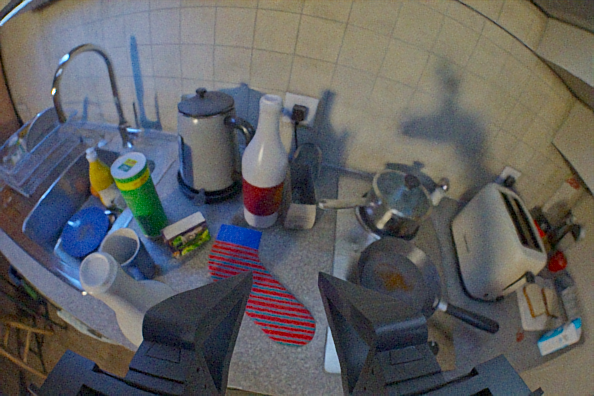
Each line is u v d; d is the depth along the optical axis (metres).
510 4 0.261
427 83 0.472
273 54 0.482
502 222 0.403
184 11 0.402
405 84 0.487
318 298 0.422
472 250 0.477
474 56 0.390
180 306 0.070
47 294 0.273
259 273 0.431
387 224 0.515
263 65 0.504
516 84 0.398
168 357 0.053
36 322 0.700
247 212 0.479
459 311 0.376
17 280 0.612
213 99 0.421
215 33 0.448
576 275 0.514
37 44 0.382
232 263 0.434
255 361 0.324
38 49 0.401
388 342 0.062
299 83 0.530
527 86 0.388
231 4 0.394
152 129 0.676
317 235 0.522
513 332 0.397
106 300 0.125
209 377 0.065
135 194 0.340
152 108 0.616
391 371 0.054
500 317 0.428
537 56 0.319
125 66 0.507
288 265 0.460
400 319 0.066
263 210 0.456
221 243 0.459
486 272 0.413
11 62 0.392
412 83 0.481
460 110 0.499
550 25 0.236
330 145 0.650
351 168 0.699
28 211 0.364
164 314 0.062
